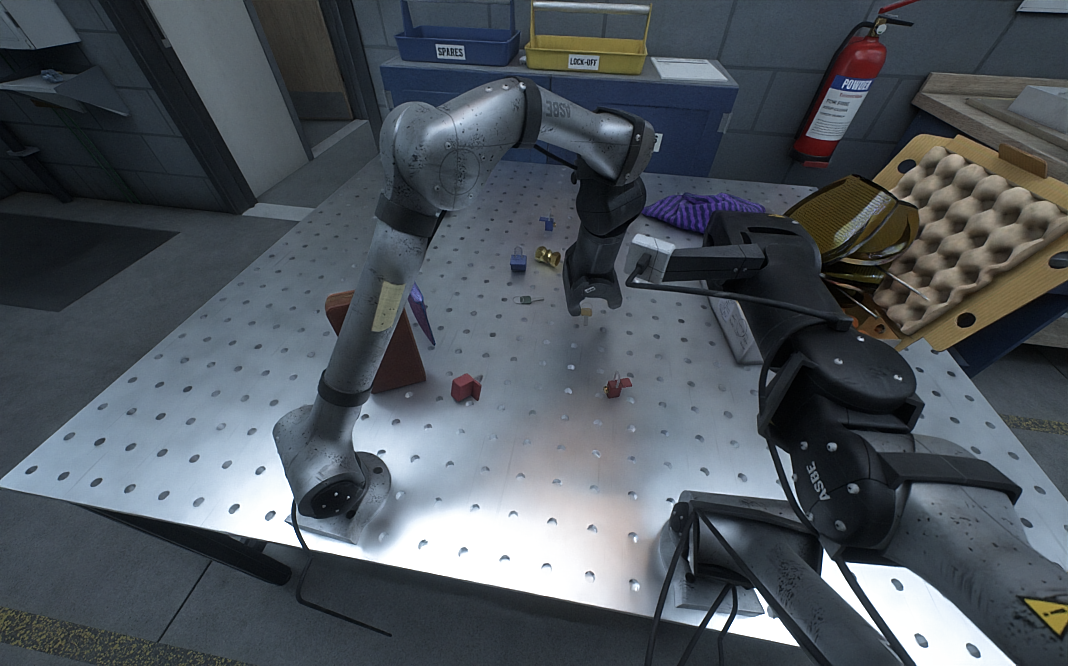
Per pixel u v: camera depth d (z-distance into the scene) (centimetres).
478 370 64.1
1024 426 139.7
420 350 67.0
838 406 23.8
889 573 44.3
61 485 49.6
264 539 45.6
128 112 196.1
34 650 91.3
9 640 92.5
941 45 131.6
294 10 299.0
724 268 32.8
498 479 51.2
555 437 55.7
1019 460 54.5
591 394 61.1
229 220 229.9
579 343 68.9
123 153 216.8
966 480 18.4
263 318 71.8
